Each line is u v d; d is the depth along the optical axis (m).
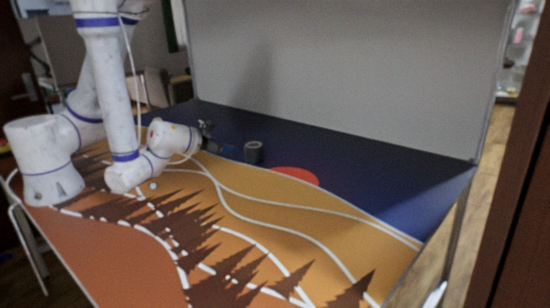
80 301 1.782
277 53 1.813
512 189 0.463
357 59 1.505
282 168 1.340
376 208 1.046
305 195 1.140
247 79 2.044
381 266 0.813
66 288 1.874
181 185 1.247
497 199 0.481
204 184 1.246
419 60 1.324
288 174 1.290
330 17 1.526
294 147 1.535
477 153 1.273
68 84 3.610
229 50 2.068
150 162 1.137
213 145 1.218
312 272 0.806
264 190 1.185
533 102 0.414
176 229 0.993
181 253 0.892
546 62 0.393
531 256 0.502
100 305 0.740
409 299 1.698
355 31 1.467
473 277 0.545
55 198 1.159
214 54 2.179
